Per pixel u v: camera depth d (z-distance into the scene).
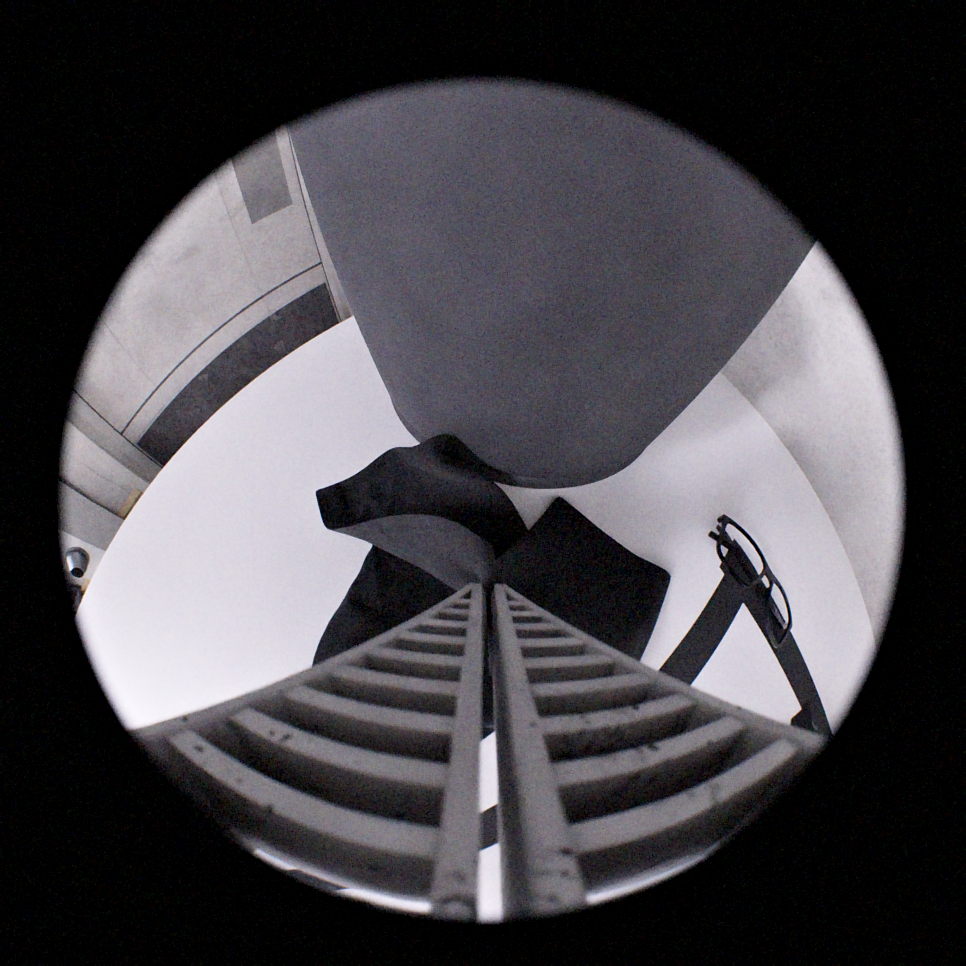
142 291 0.286
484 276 0.069
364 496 0.204
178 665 0.138
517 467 0.182
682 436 0.233
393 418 0.231
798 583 0.175
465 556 0.101
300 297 0.820
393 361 0.134
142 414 0.545
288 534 0.193
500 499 0.197
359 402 0.238
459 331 0.094
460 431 0.162
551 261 0.060
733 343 0.081
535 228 0.051
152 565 0.171
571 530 0.196
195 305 0.499
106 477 0.412
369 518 0.193
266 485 0.208
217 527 0.192
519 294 0.073
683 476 0.217
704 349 0.081
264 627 0.165
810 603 0.165
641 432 0.145
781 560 0.186
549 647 0.051
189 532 0.188
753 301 0.056
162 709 0.112
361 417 0.232
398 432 0.226
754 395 0.316
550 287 0.068
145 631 0.142
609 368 0.094
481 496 0.198
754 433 0.243
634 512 0.204
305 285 0.795
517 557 0.165
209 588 0.171
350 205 0.055
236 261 0.508
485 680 0.153
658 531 0.198
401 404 0.182
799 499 0.212
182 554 0.179
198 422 0.807
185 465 0.216
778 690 0.135
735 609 0.172
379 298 0.094
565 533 0.195
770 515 0.204
